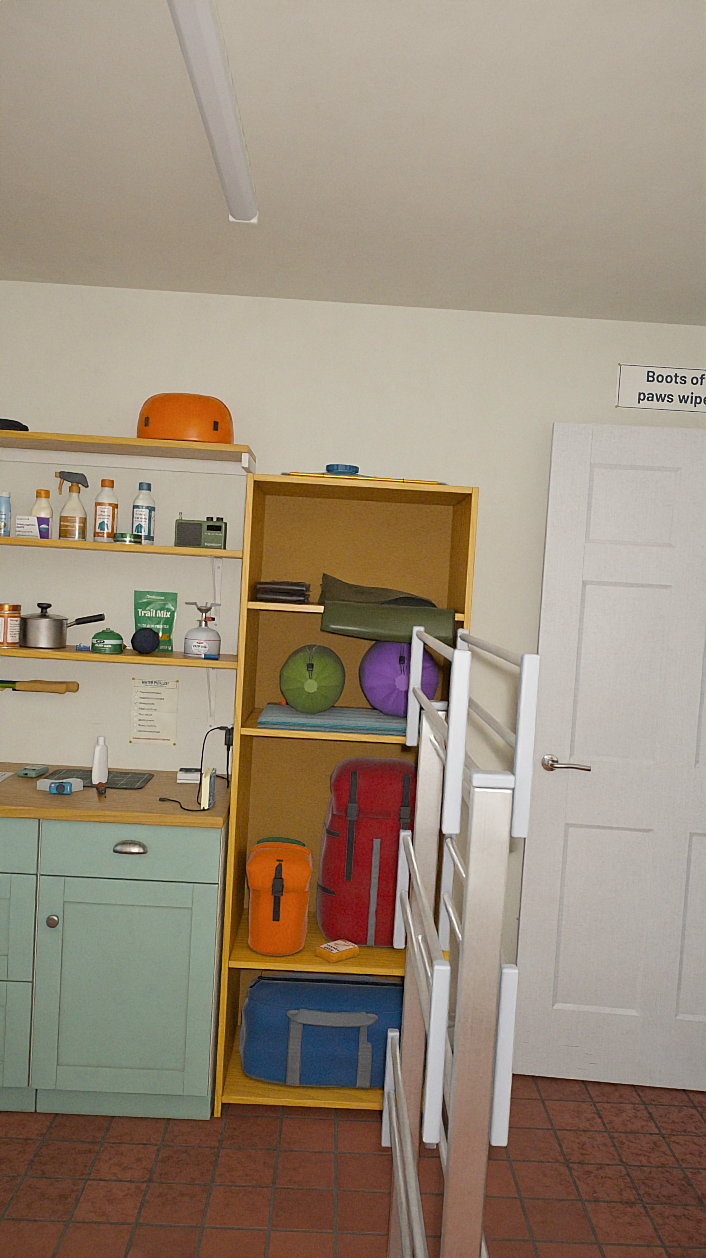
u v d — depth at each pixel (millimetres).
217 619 2967
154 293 2912
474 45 1505
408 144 1855
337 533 2935
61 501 2940
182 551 2698
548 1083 2879
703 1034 2861
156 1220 2169
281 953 2616
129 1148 2434
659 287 2613
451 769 1060
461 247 2396
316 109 1738
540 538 2977
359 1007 2665
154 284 2853
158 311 2915
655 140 1781
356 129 1806
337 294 2846
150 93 1715
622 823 2846
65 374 2920
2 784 2672
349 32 1489
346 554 2939
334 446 2948
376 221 2257
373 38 1502
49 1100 2568
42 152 1987
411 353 2937
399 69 1588
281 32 1500
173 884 2477
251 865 2603
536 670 1056
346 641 2954
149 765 2991
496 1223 2227
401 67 1581
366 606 2526
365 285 2745
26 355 2914
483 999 1046
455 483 2962
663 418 2964
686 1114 2750
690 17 1401
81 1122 2535
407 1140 1358
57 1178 2298
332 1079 2648
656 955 2859
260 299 2919
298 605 2524
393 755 2977
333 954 2596
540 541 2977
